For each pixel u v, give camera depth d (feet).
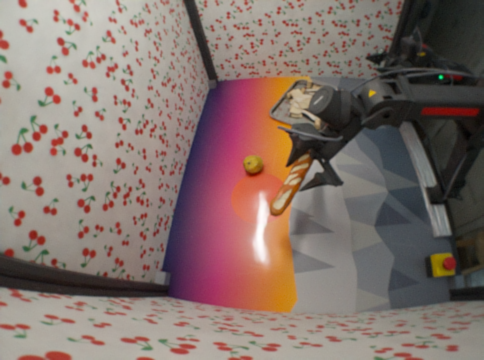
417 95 0.837
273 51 2.883
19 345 0.241
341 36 2.450
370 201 2.016
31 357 0.225
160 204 2.060
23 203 0.723
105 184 1.311
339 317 1.323
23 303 0.464
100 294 1.052
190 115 2.731
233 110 3.027
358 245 1.827
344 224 1.956
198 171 2.569
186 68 2.489
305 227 2.018
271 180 2.342
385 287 1.577
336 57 2.786
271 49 2.855
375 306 1.516
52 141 0.879
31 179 0.768
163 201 2.120
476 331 0.441
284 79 3.250
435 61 1.648
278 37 2.653
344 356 0.509
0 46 0.497
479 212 2.915
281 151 2.516
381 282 1.609
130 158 1.579
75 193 1.055
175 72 2.213
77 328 0.462
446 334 0.513
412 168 2.097
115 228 1.404
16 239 0.672
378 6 1.902
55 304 0.604
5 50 0.525
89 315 0.631
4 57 0.531
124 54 1.349
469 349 0.329
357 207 2.014
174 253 2.100
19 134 0.685
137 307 1.052
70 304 0.685
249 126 2.807
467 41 2.618
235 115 2.964
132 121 1.569
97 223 1.229
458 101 0.740
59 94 0.879
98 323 0.575
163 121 2.060
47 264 0.827
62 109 0.916
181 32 2.227
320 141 1.193
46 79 0.778
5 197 0.631
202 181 2.486
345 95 0.985
